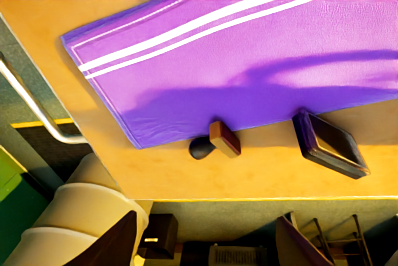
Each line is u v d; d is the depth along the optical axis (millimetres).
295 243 73
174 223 1889
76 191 1218
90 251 66
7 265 952
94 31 229
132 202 1300
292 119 254
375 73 222
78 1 216
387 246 1837
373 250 1883
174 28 219
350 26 200
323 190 355
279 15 201
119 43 235
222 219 1863
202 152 288
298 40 213
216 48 227
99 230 1095
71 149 1501
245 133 298
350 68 224
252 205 1680
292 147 304
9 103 1299
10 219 1535
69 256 969
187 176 372
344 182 337
